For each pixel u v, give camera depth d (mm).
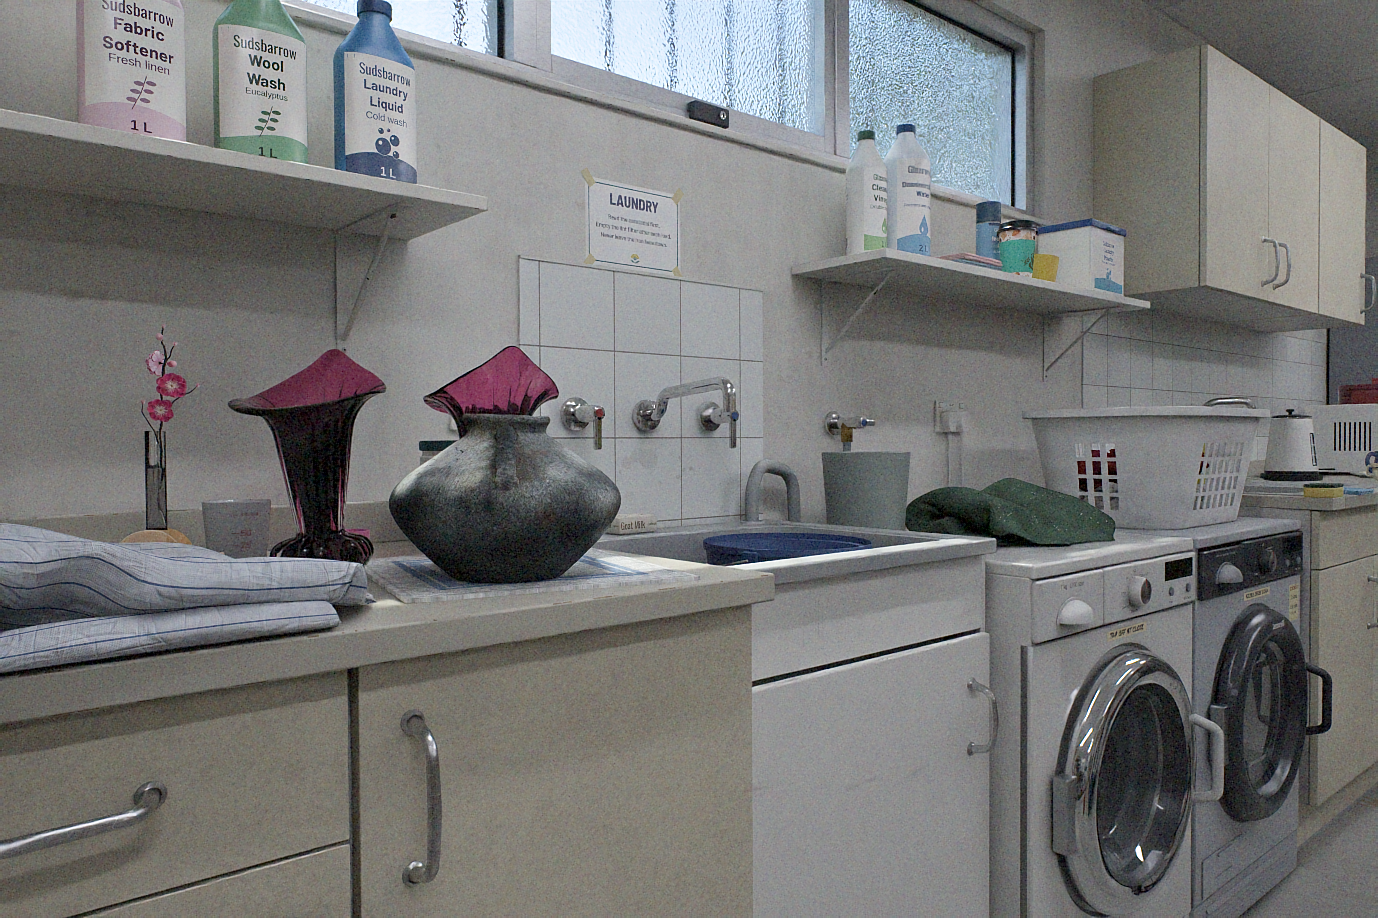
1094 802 1514
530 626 836
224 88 1125
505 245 1519
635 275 1681
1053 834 1512
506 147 1518
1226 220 2622
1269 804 2021
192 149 1005
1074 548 1694
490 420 944
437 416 1447
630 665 946
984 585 1517
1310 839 2471
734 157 1841
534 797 876
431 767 764
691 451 1771
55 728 634
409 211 1233
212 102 1238
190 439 1226
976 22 2431
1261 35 3225
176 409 1215
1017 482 1988
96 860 650
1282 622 2058
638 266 1692
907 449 2208
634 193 1684
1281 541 2163
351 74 1205
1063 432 2130
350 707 784
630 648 946
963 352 2351
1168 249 2610
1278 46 3316
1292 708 2160
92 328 1154
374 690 776
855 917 1290
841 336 2052
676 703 985
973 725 1470
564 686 896
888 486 1780
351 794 785
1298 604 2259
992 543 1494
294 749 735
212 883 699
